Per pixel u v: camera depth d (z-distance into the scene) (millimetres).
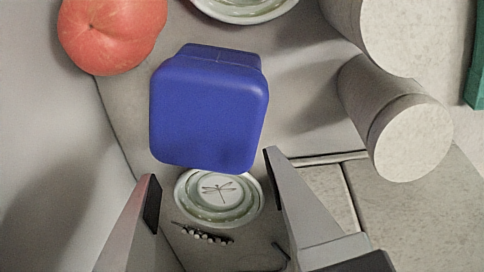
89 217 218
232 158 194
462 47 213
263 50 231
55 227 171
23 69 152
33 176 158
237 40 227
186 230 348
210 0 195
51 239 163
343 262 59
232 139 186
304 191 110
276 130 272
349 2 132
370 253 59
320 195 233
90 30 152
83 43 153
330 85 246
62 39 155
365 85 189
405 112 146
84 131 230
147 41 178
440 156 162
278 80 245
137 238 107
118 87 251
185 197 305
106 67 169
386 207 206
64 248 175
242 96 169
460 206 184
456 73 229
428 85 239
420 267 153
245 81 168
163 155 195
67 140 204
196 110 175
